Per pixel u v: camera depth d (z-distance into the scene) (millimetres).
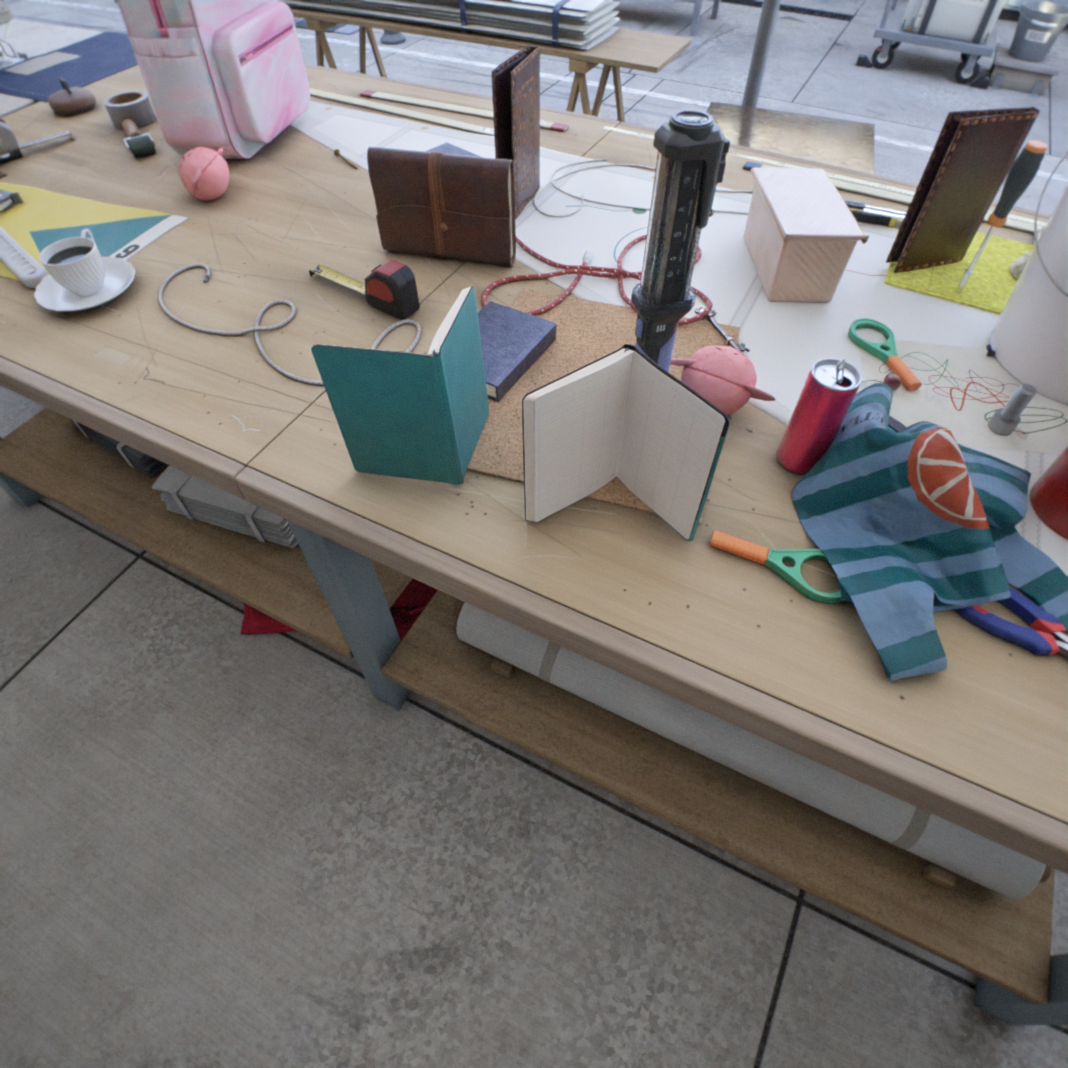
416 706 1430
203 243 1096
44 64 1692
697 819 1081
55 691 1448
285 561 1405
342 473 767
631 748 1155
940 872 1001
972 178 919
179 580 1632
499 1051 1058
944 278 1016
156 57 1119
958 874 1023
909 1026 1071
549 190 1202
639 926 1169
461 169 928
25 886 1203
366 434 713
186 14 1080
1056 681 602
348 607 1085
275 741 1380
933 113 3503
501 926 1170
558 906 1190
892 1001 1093
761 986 1111
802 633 636
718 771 1129
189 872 1223
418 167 940
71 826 1271
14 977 1113
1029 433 806
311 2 2576
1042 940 964
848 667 613
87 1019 1078
